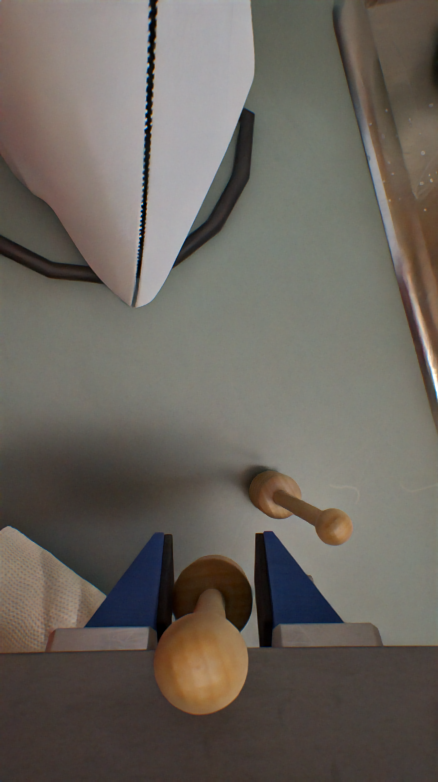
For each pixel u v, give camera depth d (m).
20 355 0.311
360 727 0.098
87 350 0.315
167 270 0.291
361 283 0.334
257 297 0.327
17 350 0.311
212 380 0.323
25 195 0.314
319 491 0.328
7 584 0.279
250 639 0.321
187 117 0.193
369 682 0.104
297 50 0.334
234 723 0.098
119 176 0.193
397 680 0.105
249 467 0.323
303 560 0.325
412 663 0.107
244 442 0.324
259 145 0.330
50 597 0.287
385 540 0.331
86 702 0.101
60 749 0.095
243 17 0.257
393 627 0.330
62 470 0.312
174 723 0.098
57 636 0.129
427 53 0.340
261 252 0.328
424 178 0.338
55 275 0.308
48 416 0.312
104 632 0.130
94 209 0.212
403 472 0.333
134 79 0.157
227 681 0.082
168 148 0.197
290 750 0.095
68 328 0.315
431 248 0.337
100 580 0.312
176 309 0.322
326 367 0.330
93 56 0.144
